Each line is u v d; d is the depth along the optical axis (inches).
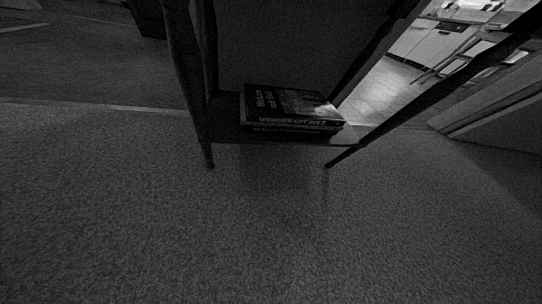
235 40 17.71
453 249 18.84
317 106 17.80
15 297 10.75
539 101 29.22
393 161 29.53
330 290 13.99
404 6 14.38
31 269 11.80
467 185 28.17
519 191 29.58
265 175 21.96
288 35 17.73
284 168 23.52
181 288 12.45
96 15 69.74
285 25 16.83
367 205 21.28
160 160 20.75
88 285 11.72
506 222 23.41
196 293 12.39
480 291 16.03
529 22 8.03
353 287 14.43
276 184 21.19
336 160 22.55
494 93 33.98
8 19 47.27
